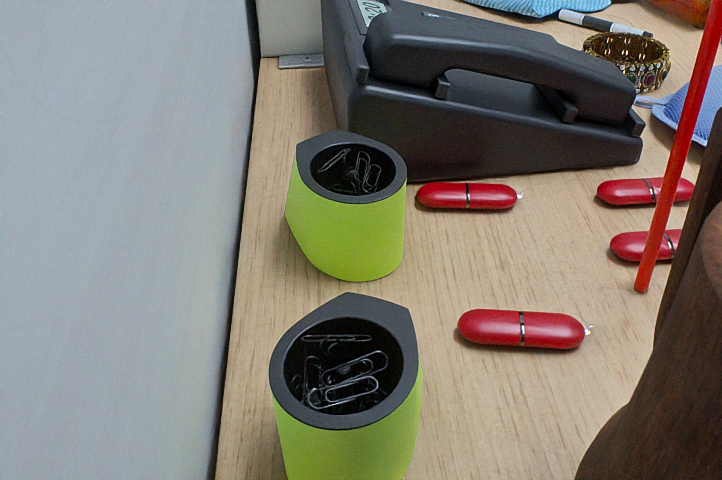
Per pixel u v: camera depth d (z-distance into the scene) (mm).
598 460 207
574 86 465
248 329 380
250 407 339
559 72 457
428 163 473
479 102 462
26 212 153
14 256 146
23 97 155
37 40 164
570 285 403
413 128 456
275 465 314
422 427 329
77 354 179
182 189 317
